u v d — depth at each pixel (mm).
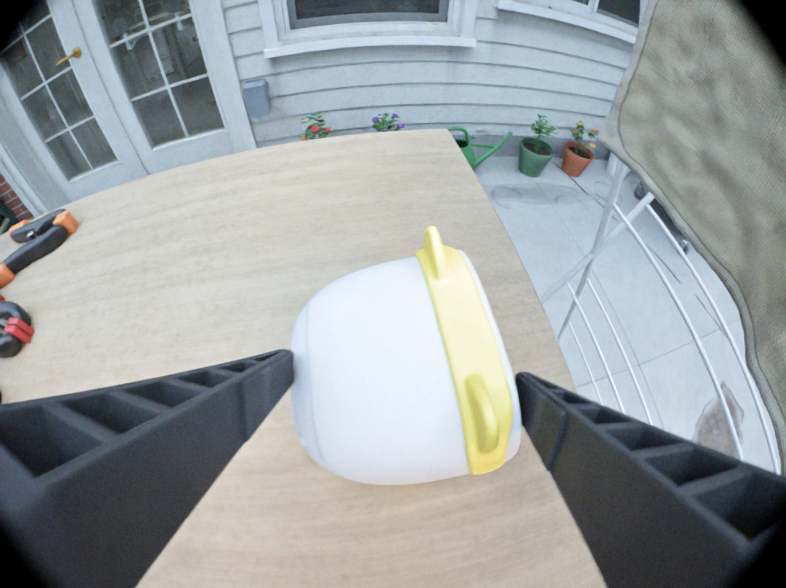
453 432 82
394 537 127
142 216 248
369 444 84
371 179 266
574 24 1080
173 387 56
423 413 84
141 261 218
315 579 113
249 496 135
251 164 284
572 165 1632
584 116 1562
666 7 121
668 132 171
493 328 93
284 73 1189
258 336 185
